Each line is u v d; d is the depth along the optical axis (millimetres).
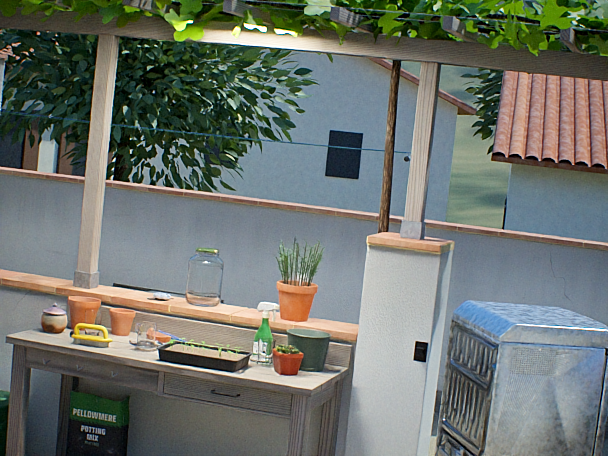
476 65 4918
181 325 5274
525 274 8161
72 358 4905
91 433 5174
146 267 8946
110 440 5161
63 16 5432
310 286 5251
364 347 5048
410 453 5016
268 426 5219
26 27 5488
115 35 5422
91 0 5008
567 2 4396
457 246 8283
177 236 8862
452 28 4457
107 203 9008
